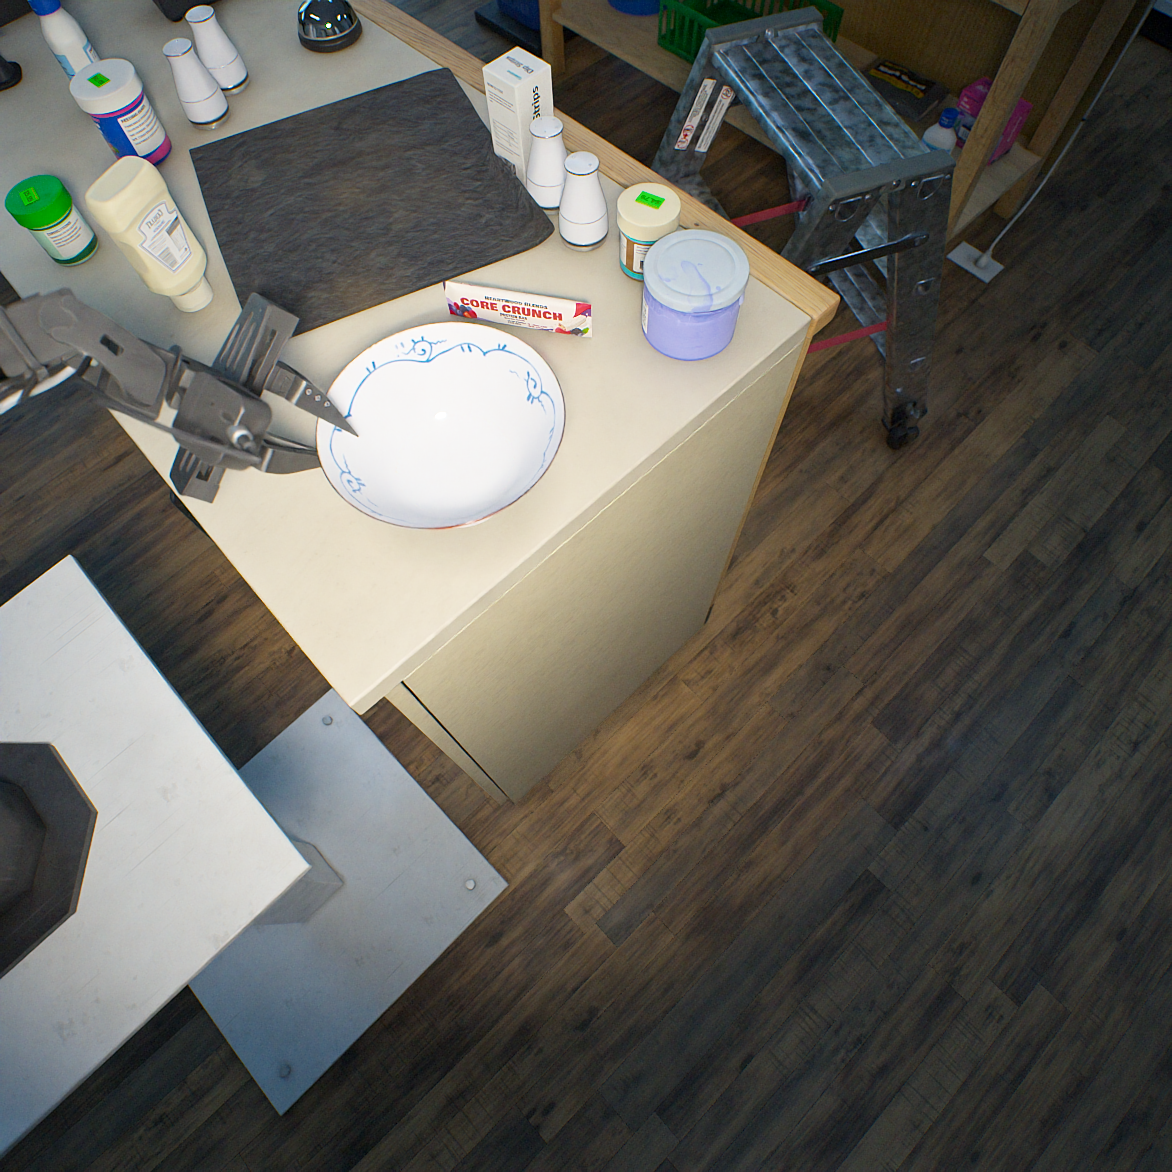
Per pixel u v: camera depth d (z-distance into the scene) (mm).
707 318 660
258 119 882
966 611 1556
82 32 818
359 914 1336
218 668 1546
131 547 1668
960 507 1657
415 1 2523
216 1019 1269
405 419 647
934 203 1070
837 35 2061
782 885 1350
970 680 1496
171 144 864
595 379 707
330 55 932
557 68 2301
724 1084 1225
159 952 596
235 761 1466
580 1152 1190
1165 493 1660
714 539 1088
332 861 1374
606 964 1305
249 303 510
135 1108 1225
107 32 976
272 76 918
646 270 660
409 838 1388
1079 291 1911
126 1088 1237
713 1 2079
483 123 855
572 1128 1204
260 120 881
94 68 784
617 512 716
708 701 1493
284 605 620
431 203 805
